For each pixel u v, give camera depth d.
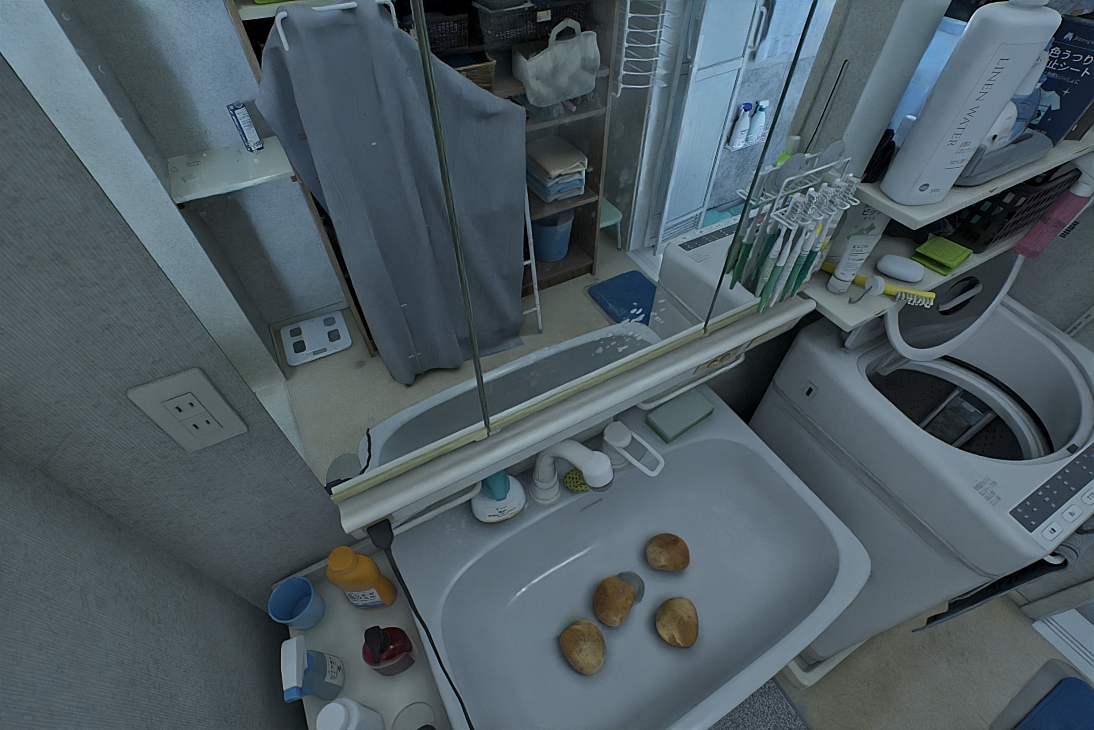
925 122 0.581
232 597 0.831
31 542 0.473
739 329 0.757
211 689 0.662
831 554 0.888
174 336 0.498
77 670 0.464
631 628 0.923
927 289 0.821
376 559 0.958
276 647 0.921
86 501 0.574
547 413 0.654
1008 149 0.645
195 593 0.723
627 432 0.934
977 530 0.817
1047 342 1.039
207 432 0.587
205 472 0.637
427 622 0.794
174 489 0.630
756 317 0.776
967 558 0.850
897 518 0.956
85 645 0.485
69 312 0.437
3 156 0.351
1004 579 1.155
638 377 0.692
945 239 0.865
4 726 0.377
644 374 0.697
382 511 0.557
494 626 0.911
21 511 0.477
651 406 0.885
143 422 0.545
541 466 0.847
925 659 1.466
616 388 0.677
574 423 0.643
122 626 0.546
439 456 0.611
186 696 0.605
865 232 0.811
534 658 0.887
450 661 0.768
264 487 0.710
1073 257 1.145
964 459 0.849
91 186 0.386
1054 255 1.174
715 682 0.782
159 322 0.482
